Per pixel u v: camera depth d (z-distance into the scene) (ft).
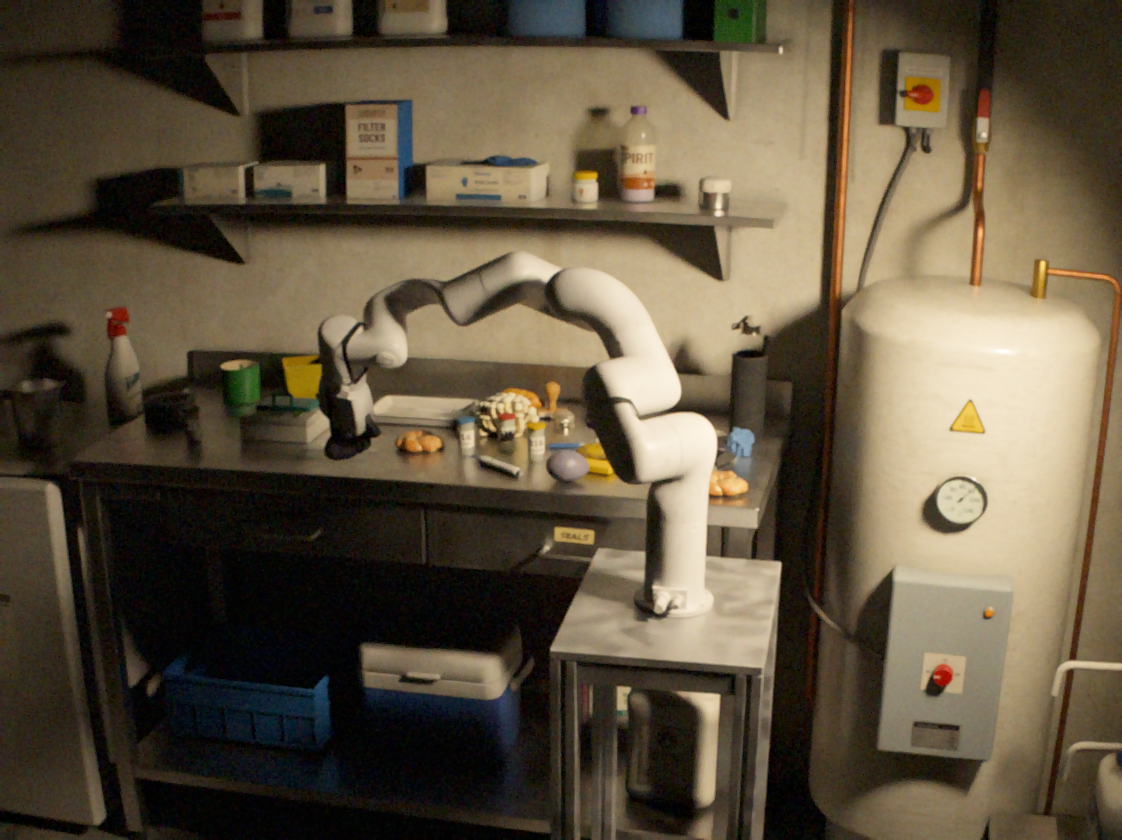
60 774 10.588
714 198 9.439
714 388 10.511
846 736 9.865
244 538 9.574
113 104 10.414
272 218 10.598
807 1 9.288
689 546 7.847
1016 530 8.918
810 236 9.973
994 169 9.535
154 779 10.545
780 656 11.331
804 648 11.267
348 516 9.370
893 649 9.146
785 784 11.780
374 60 9.967
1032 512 8.901
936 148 9.552
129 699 10.394
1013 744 9.628
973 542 8.924
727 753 9.564
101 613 10.021
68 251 10.986
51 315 11.244
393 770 10.593
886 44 9.316
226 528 9.570
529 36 9.059
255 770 10.535
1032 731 9.701
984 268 9.835
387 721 10.582
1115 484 10.285
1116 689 10.927
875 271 9.991
